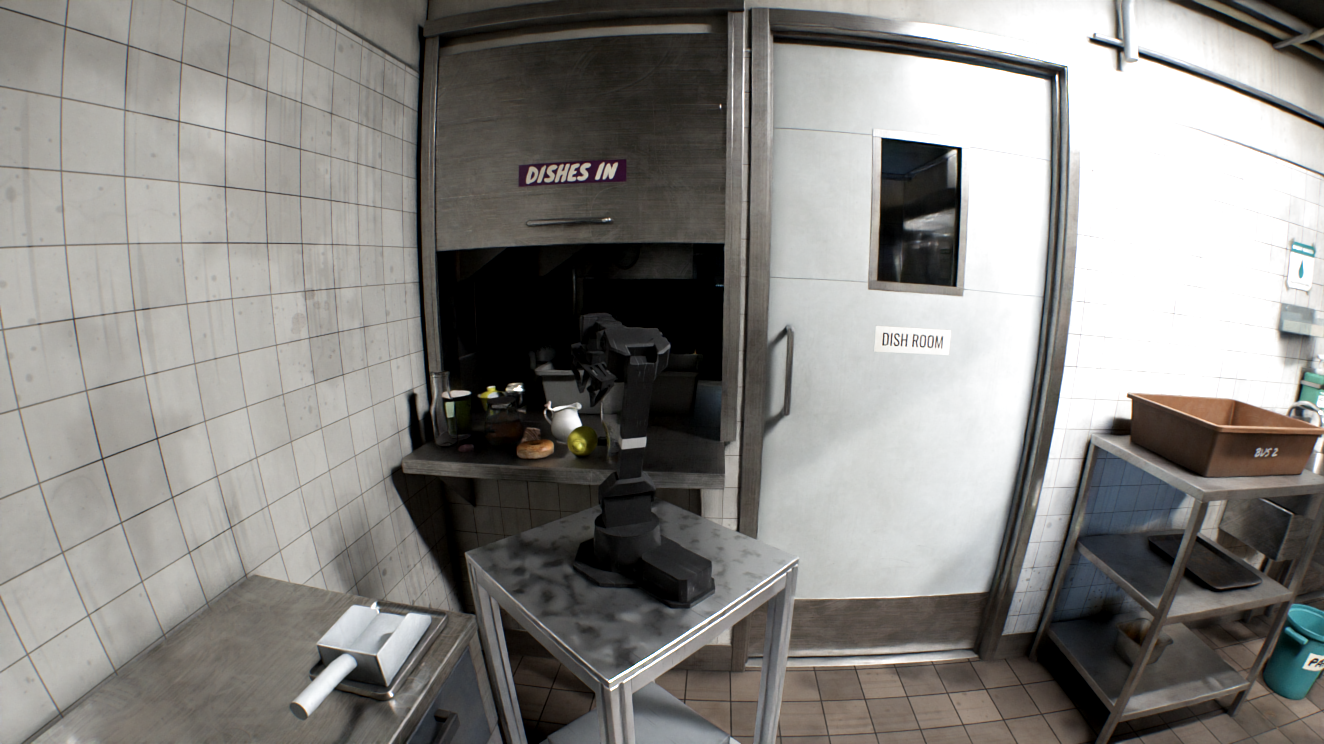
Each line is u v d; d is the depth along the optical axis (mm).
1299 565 1003
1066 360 1369
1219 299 1278
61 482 420
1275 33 965
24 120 318
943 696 1508
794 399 1505
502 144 1270
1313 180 1126
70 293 425
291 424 898
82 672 414
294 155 827
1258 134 1119
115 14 393
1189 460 1068
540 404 1815
